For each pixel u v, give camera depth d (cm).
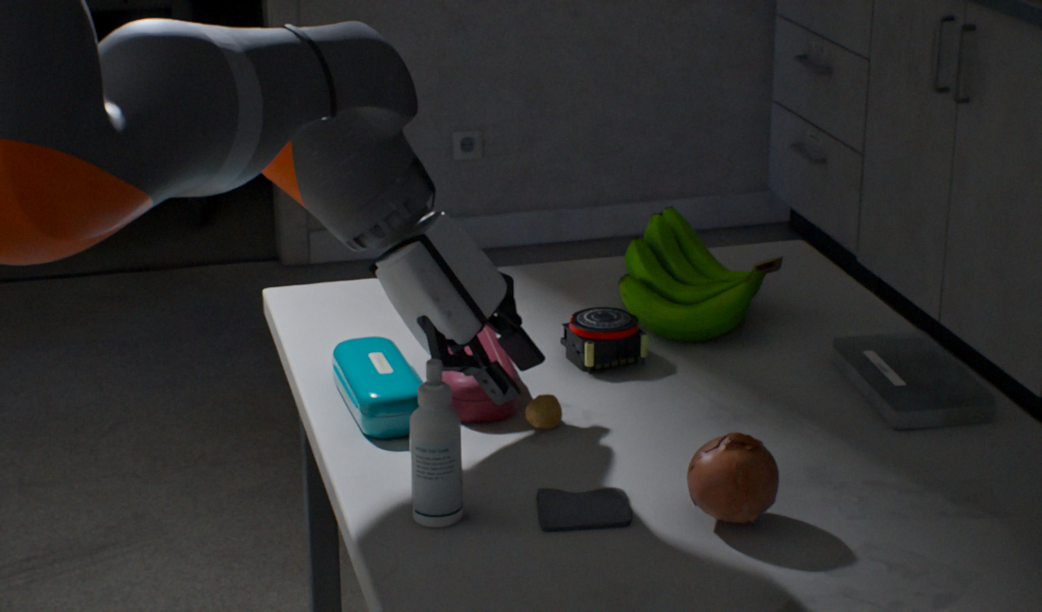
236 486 355.8
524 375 177.0
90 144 119.4
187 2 494.5
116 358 419.7
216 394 399.2
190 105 130.6
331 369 178.8
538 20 475.2
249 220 518.3
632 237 500.9
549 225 494.7
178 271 477.0
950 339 419.0
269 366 414.3
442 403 143.7
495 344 173.4
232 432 380.0
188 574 322.5
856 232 447.8
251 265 481.1
